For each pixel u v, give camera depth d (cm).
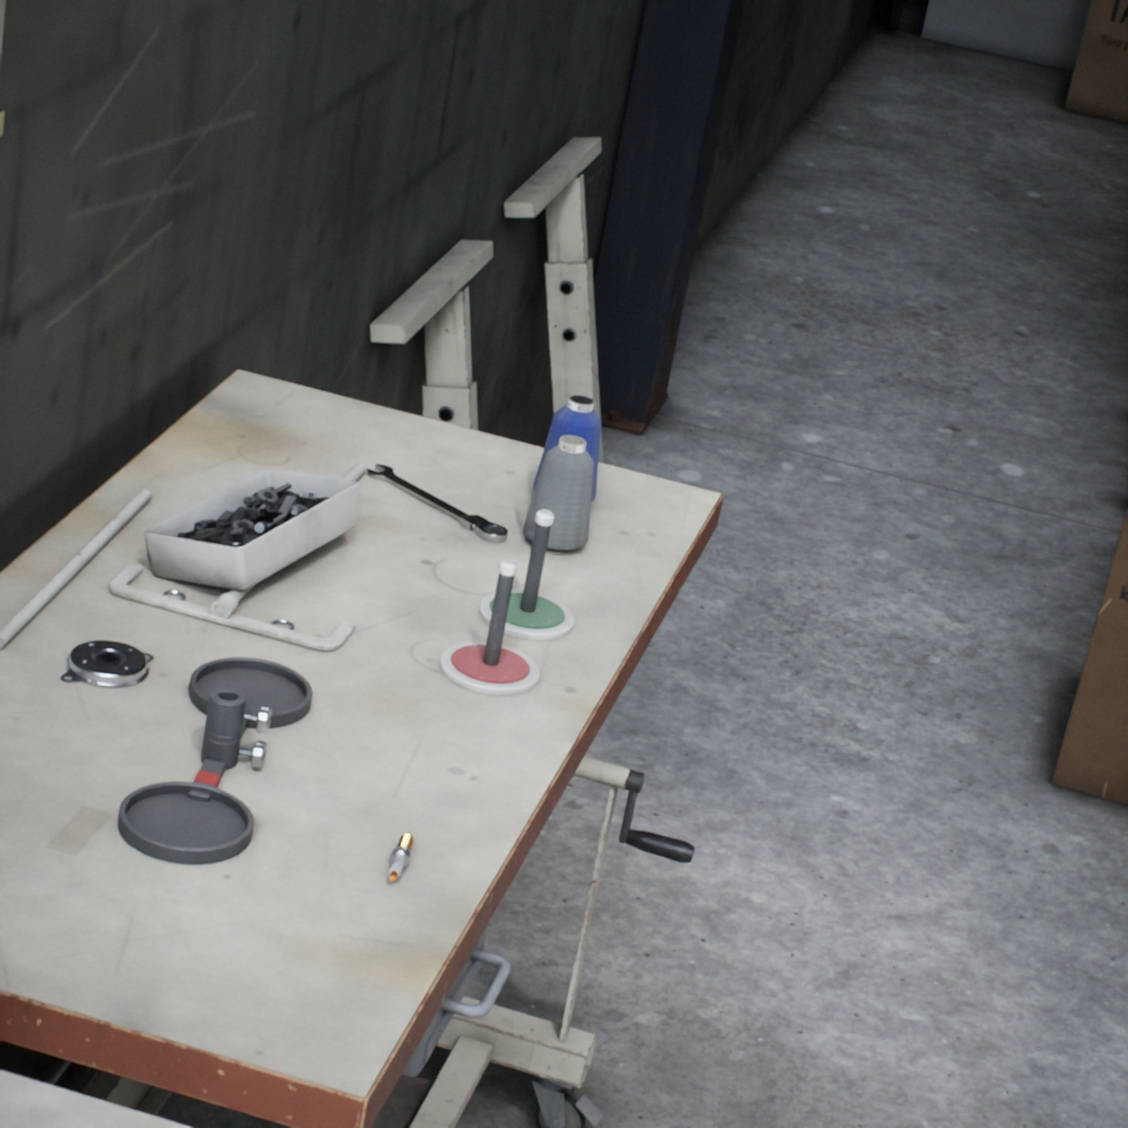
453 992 224.6
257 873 218.4
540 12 422.3
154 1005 200.6
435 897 219.5
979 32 842.6
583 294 459.1
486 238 426.4
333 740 239.3
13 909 208.6
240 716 230.2
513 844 228.7
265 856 220.9
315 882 218.6
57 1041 199.5
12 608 251.4
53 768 227.6
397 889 219.7
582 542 280.5
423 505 286.2
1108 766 421.0
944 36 845.6
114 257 273.9
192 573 258.8
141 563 263.7
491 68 401.7
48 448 270.1
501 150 420.9
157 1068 198.1
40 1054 317.7
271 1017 201.6
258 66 301.2
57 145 252.7
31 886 211.7
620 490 298.1
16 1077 190.6
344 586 266.4
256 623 255.0
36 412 264.6
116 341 280.6
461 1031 321.1
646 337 520.6
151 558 260.6
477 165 408.7
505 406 472.4
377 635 258.3
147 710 238.7
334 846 223.9
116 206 270.9
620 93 498.5
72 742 231.9
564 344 463.2
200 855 217.7
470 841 228.0
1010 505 522.5
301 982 206.1
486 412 458.9
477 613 265.9
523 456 302.1
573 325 461.5
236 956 207.8
